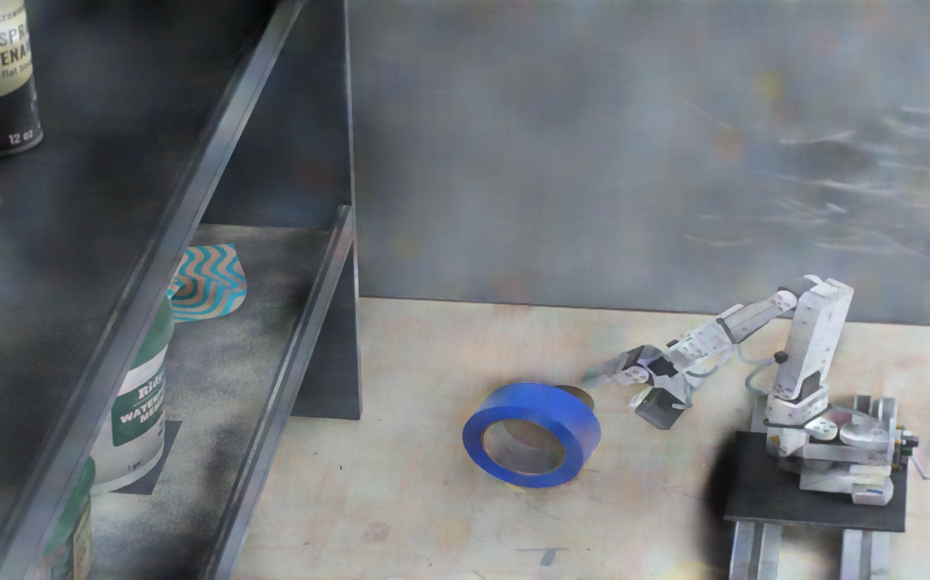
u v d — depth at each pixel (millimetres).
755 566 2373
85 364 1537
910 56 2596
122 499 2087
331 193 2462
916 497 2524
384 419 2648
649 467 2570
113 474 2085
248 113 1922
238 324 2331
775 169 2703
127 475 2097
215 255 2441
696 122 2675
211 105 1918
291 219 2487
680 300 2828
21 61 1812
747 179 2714
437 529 2477
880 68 2609
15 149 1848
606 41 2622
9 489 1476
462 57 2653
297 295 2377
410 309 2844
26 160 1839
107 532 2047
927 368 2735
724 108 2660
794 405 2411
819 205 2726
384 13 2628
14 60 1805
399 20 2632
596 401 2678
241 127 1900
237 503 2028
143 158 1842
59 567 1884
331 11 2329
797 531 2473
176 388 2236
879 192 2708
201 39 2023
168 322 2045
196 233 2482
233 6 2079
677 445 2605
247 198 2476
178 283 2341
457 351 2766
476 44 2641
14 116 1831
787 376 2393
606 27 2612
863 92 2630
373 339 2788
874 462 2435
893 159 2679
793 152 2686
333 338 2578
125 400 2040
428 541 2460
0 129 1832
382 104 2701
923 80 2613
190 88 1944
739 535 2406
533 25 2619
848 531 2411
